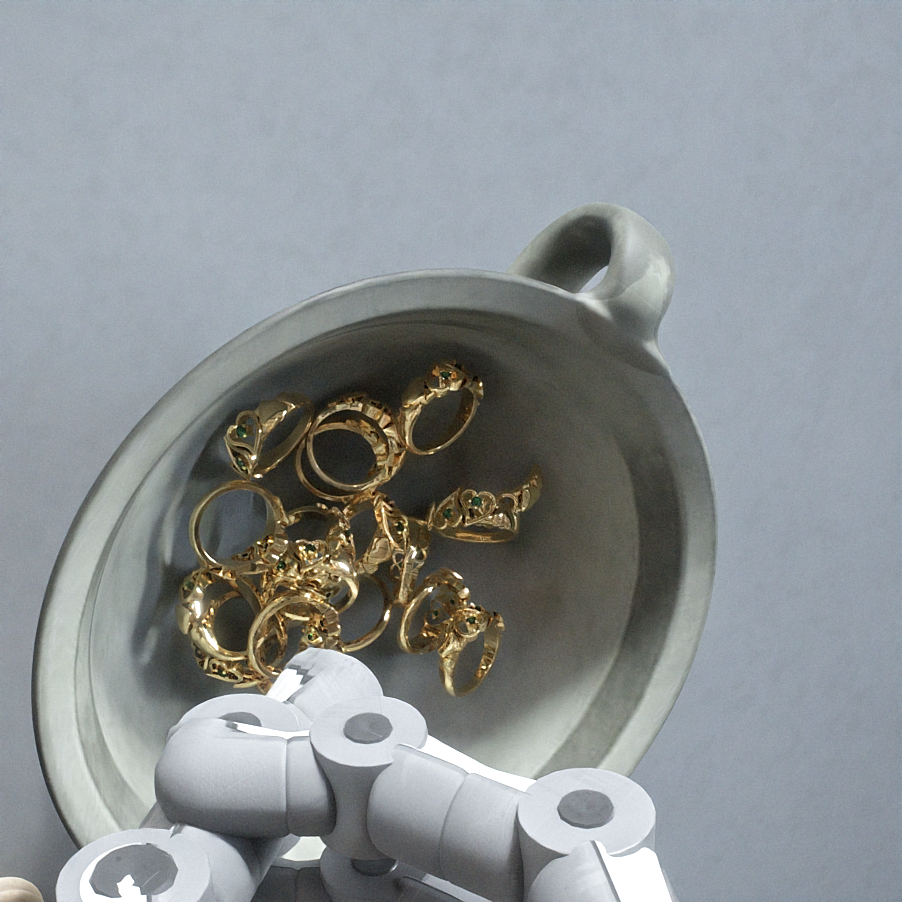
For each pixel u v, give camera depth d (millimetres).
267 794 227
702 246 440
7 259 356
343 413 385
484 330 358
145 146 362
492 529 411
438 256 404
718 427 464
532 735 410
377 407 375
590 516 403
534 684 414
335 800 229
